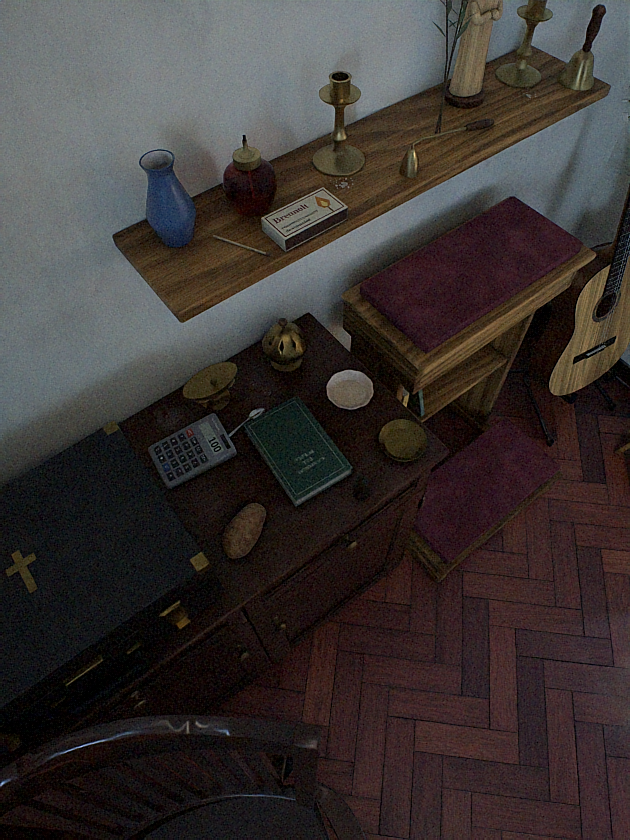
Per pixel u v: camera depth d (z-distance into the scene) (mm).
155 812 993
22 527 839
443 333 1124
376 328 1178
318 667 1627
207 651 1049
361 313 1196
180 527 834
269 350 1135
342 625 1688
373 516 1135
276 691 1596
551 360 1769
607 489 1897
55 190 736
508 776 1471
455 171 911
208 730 667
